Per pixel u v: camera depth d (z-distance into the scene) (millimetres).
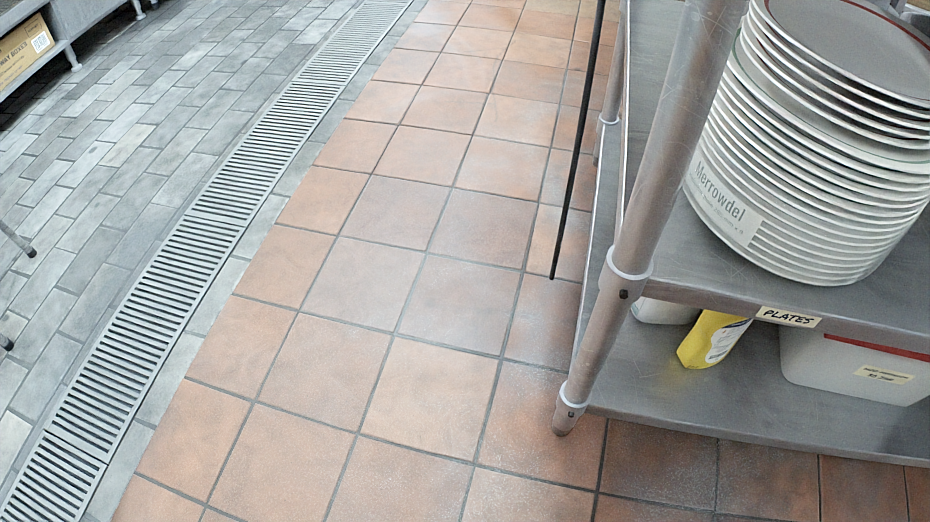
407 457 828
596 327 567
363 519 764
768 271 483
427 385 908
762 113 377
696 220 529
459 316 997
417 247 1107
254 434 855
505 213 1161
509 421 861
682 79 317
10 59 1454
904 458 626
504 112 1399
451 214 1164
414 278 1058
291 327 995
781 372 737
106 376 931
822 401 699
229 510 770
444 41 1668
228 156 1331
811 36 377
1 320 1015
